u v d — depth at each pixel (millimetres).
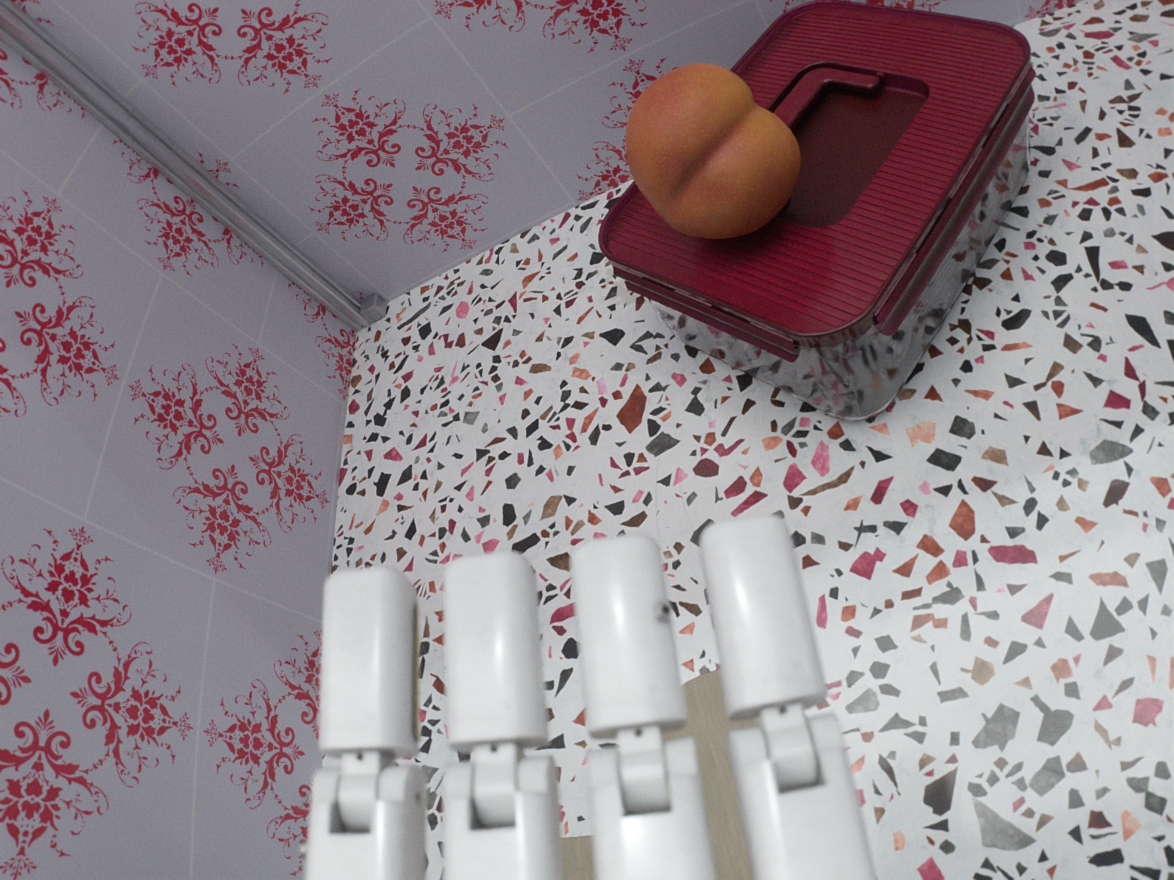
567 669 419
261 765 426
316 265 639
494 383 563
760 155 315
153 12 412
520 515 491
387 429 603
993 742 289
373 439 607
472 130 544
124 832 319
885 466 381
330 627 105
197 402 488
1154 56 396
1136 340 332
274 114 505
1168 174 358
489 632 102
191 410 480
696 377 472
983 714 298
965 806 282
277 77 479
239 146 523
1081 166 393
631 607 102
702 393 464
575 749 393
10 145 378
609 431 486
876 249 329
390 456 585
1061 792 262
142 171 490
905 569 350
